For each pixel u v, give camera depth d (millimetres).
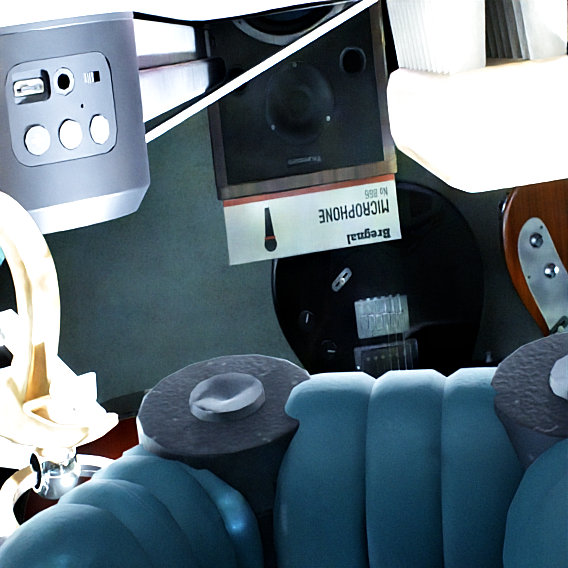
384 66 2282
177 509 102
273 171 2298
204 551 102
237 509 104
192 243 2572
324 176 2296
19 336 293
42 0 422
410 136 410
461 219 2413
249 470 104
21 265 290
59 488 297
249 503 105
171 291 2580
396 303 2425
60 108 423
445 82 340
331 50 2282
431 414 105
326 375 110
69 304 2582
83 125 426
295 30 2274
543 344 109
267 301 2581
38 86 424
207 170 2562
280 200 2302
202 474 104
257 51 2282
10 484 293
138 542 100
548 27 341
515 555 100
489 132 335
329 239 2309
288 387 110
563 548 93
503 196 2439
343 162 2296
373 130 2292
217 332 2585
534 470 100
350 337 2433
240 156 2296
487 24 401
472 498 102
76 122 424
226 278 2577
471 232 2417
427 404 105
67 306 2582
